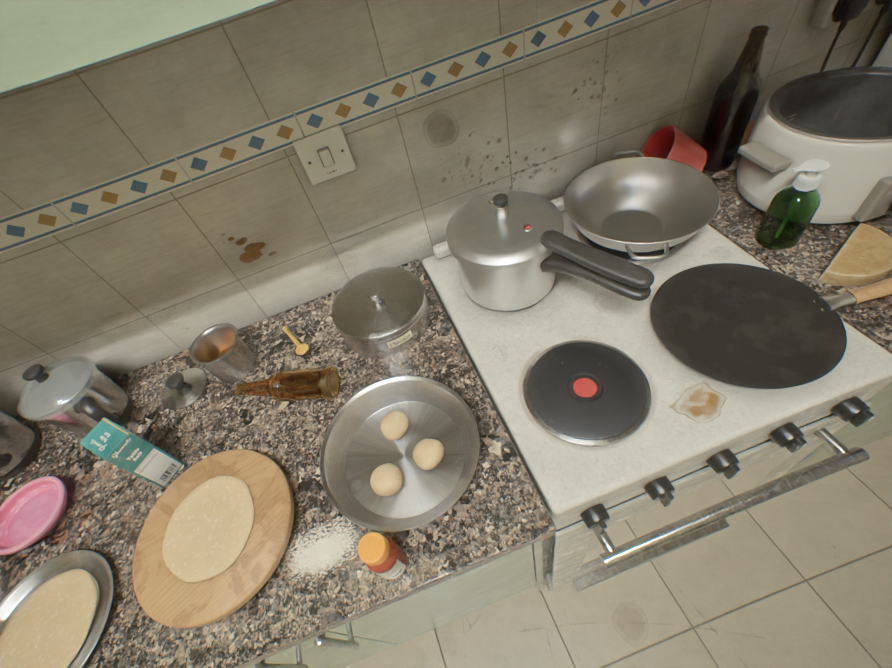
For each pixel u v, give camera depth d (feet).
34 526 2.475
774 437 2.119
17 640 2.097
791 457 2.711
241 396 2.782
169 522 2.201
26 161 2.070
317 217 2.759
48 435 2.925
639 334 2.439
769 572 3.945
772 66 3.033
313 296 3.205
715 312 2.379
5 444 2.646
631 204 3.021
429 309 2.839
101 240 2.433
